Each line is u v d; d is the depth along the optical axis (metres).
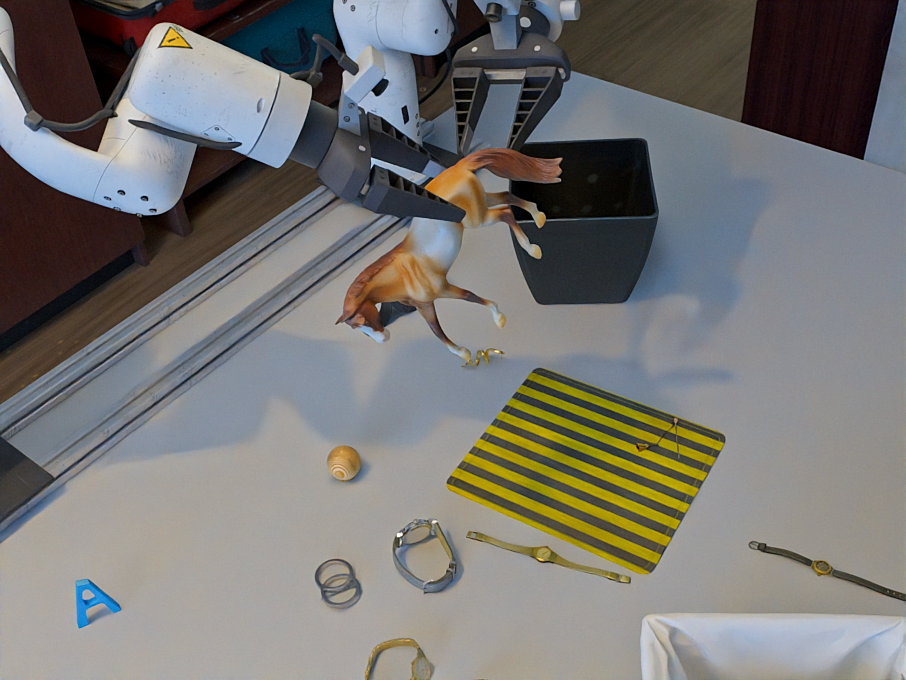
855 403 1.293
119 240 2.643
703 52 3.441
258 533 1.203
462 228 0.948
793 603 1.092
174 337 1.465
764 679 0.945
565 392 1.334
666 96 3.250
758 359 1.360
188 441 1.317
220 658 1.087
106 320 2.622
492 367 1.380
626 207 1.517
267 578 1.156
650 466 1.236
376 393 1.358
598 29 3.607
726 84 3.280
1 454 1.270
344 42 1.505
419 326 1.449
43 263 2.486
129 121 0.875
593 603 1.107
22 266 2.442
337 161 0.873
